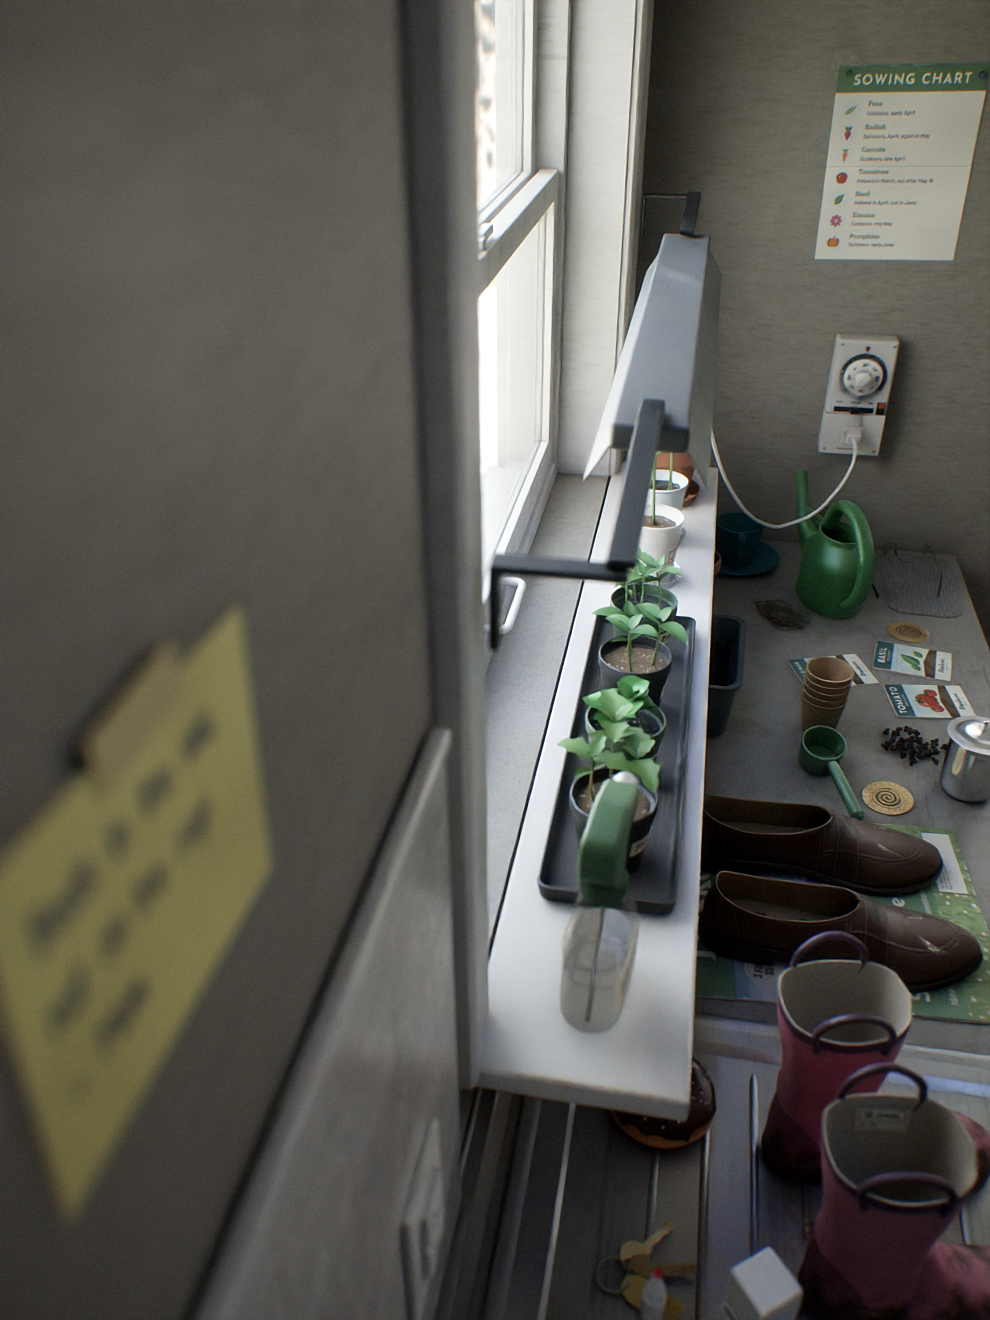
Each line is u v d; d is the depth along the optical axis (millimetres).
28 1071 230
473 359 561
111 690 254
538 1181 967
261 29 299
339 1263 485
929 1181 714
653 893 975
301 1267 425
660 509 1453
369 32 388
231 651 314
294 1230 411
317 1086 409
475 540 615
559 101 1460
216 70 275
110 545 247
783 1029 879
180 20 255
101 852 251
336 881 455
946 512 1960
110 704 255
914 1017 1117
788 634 1750
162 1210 313
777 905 1204
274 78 311
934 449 1903
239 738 326
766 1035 1096
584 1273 901
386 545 479
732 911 1147
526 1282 893
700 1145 1002
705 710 1218
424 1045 632
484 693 692
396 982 542
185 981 305
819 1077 876
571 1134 1008
